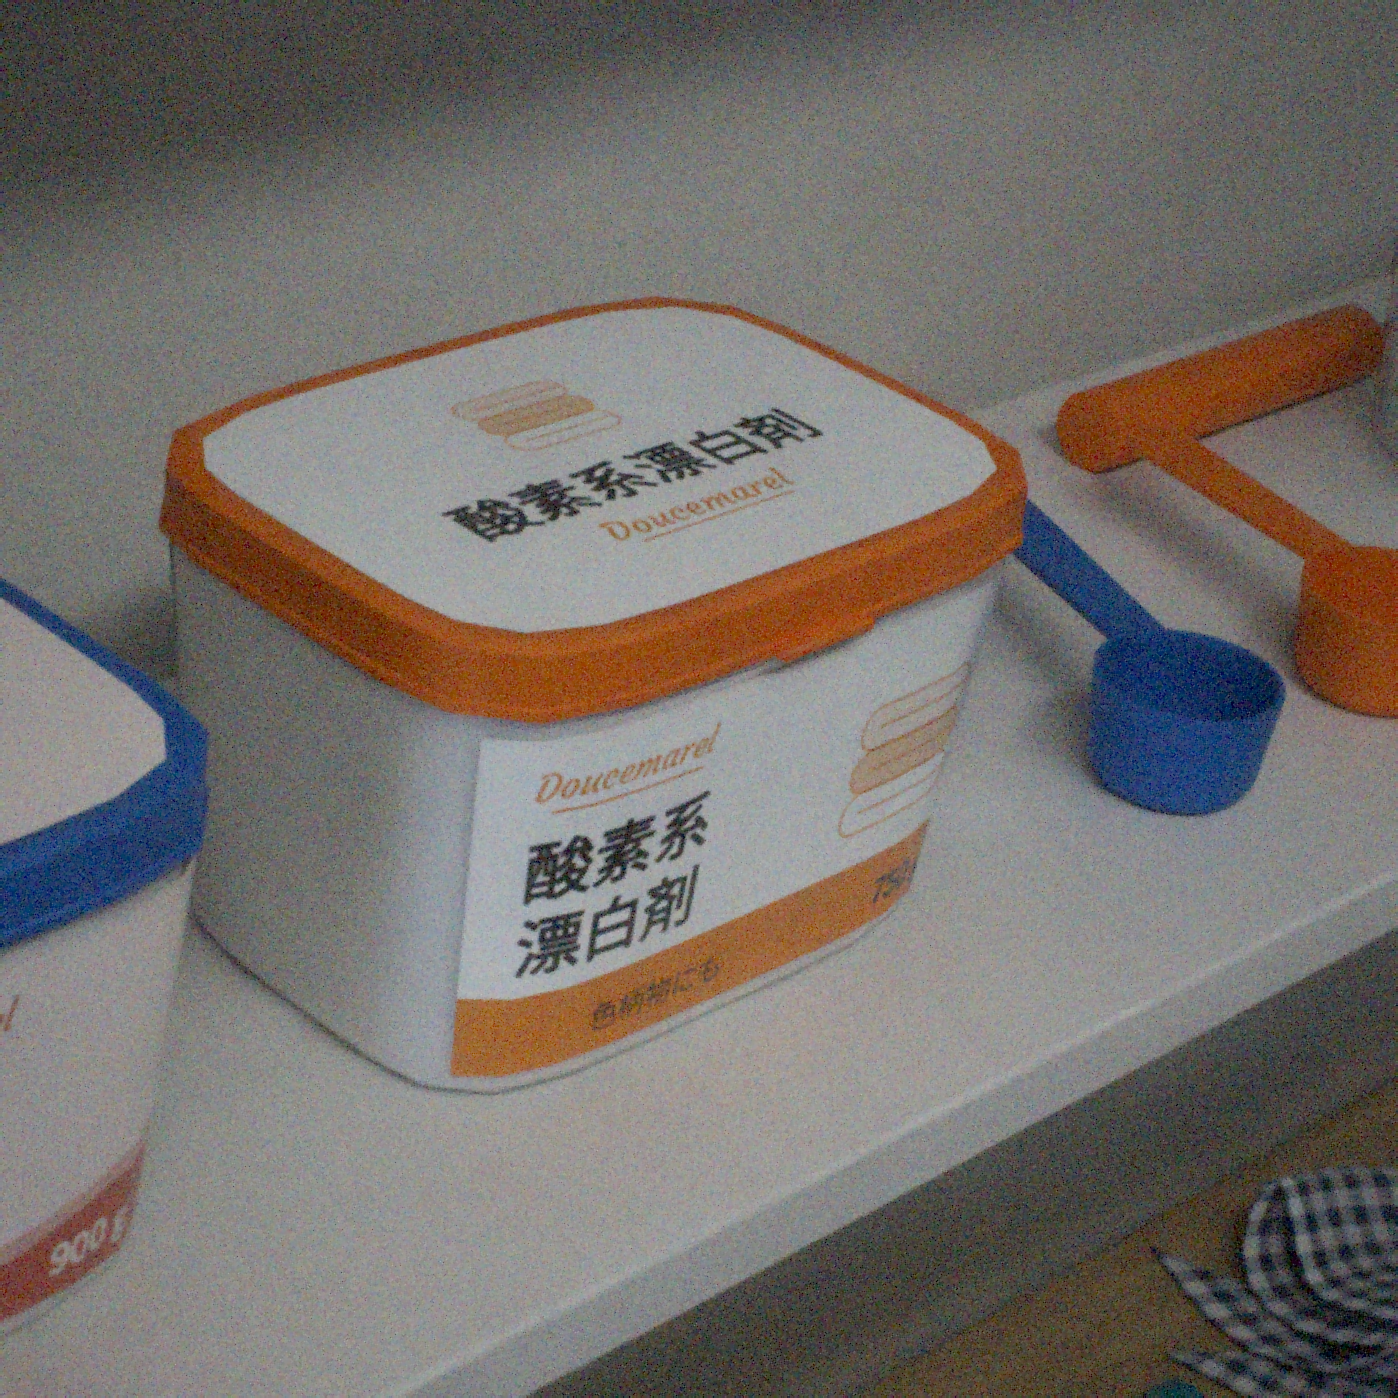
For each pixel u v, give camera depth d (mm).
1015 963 729
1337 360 994
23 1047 553
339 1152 647
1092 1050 714
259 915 680
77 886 543
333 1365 596
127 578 787
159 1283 609
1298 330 990
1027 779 796
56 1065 561
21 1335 593
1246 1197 1301
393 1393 592
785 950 704
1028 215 970
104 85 722
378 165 788
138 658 800
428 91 789
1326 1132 1343
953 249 953
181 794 556
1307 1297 1245
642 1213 642
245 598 645
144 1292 606
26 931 538
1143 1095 1242
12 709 570
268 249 775
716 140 865
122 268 747
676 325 736
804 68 877
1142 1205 1279
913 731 697
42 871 536
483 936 642
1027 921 744
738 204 881
